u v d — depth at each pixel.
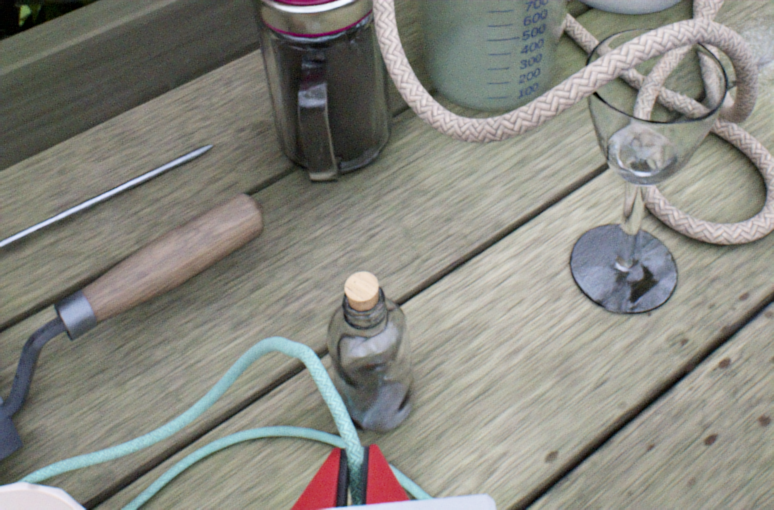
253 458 0.450
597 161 0.589
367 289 0.406
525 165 0.590
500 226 0.553
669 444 0.444
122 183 0.597
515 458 0.443
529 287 0.518
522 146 0.603
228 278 0.534
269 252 0.547
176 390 0.481
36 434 0.466
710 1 0.636
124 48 0.693
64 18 0.686
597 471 0.436
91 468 0.451
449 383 0.475
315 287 0.526
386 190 0.580
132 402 0.477
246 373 0.486
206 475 0.445
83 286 0.543
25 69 0.652
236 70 0.678
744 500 0.422
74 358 0.499
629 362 0.479
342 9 0.502
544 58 0.610
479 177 0.584
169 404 0.475
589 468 0.438
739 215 0.549
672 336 0.489
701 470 0.434
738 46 0.459
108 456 0.359
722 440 0.445
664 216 0.540
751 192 0.562
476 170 0.589
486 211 0.562
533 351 0.487
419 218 0.561
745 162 0.581
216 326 0.509
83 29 0.674
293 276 0.533
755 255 0.526
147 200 0.584
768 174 0.560
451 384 0.475
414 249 0.543
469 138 0.444
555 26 0.599
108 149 0.621
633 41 0.422
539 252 0.536
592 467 0.438
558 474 0.443
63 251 0.556
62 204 0.585
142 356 0.497
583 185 0.577
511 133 0.429
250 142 0.619
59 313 0.479
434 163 0.595
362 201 0.574
